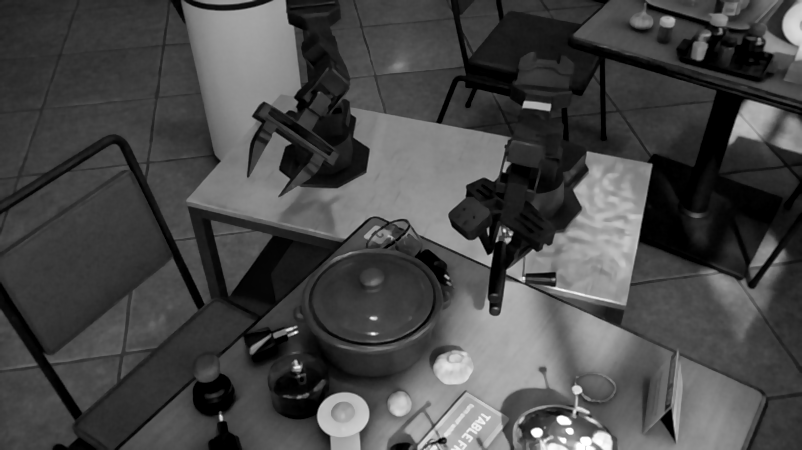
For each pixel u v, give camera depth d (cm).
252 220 168.9
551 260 156.2
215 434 111.9
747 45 186.3
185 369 152.2
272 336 120.1
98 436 141.2
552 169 160.3
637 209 167.8
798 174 270.6
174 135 294.7
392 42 348.2
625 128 293.7
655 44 198.0
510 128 295.2
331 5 149.4
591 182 175.2
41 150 288.6
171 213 259.7
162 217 154.8
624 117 299.7
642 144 286.0
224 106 258.4
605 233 162.1
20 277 132.2
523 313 128.8
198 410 114.1
